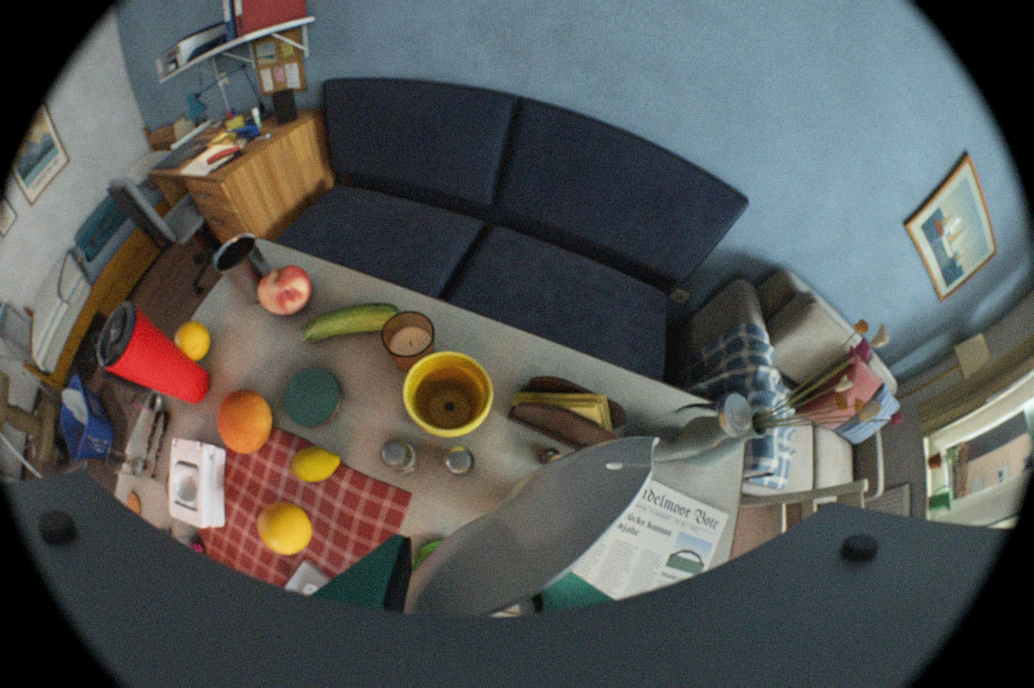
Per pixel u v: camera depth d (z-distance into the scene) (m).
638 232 0.930
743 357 0.830
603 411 0.339
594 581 0.320
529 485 0.108
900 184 0.317
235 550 0.238
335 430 0.368
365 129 0.830
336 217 0.948
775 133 0.520
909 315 0.606
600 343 0.888
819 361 0.835
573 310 0.935
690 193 0.745
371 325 0.419
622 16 0.421
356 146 0.899
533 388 0.412
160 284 1.042
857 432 0.829
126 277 0.848
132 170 0.744
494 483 0.380
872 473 0.739
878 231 0.507
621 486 0.075
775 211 0.734
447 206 1.204
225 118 0.821
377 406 0.398
